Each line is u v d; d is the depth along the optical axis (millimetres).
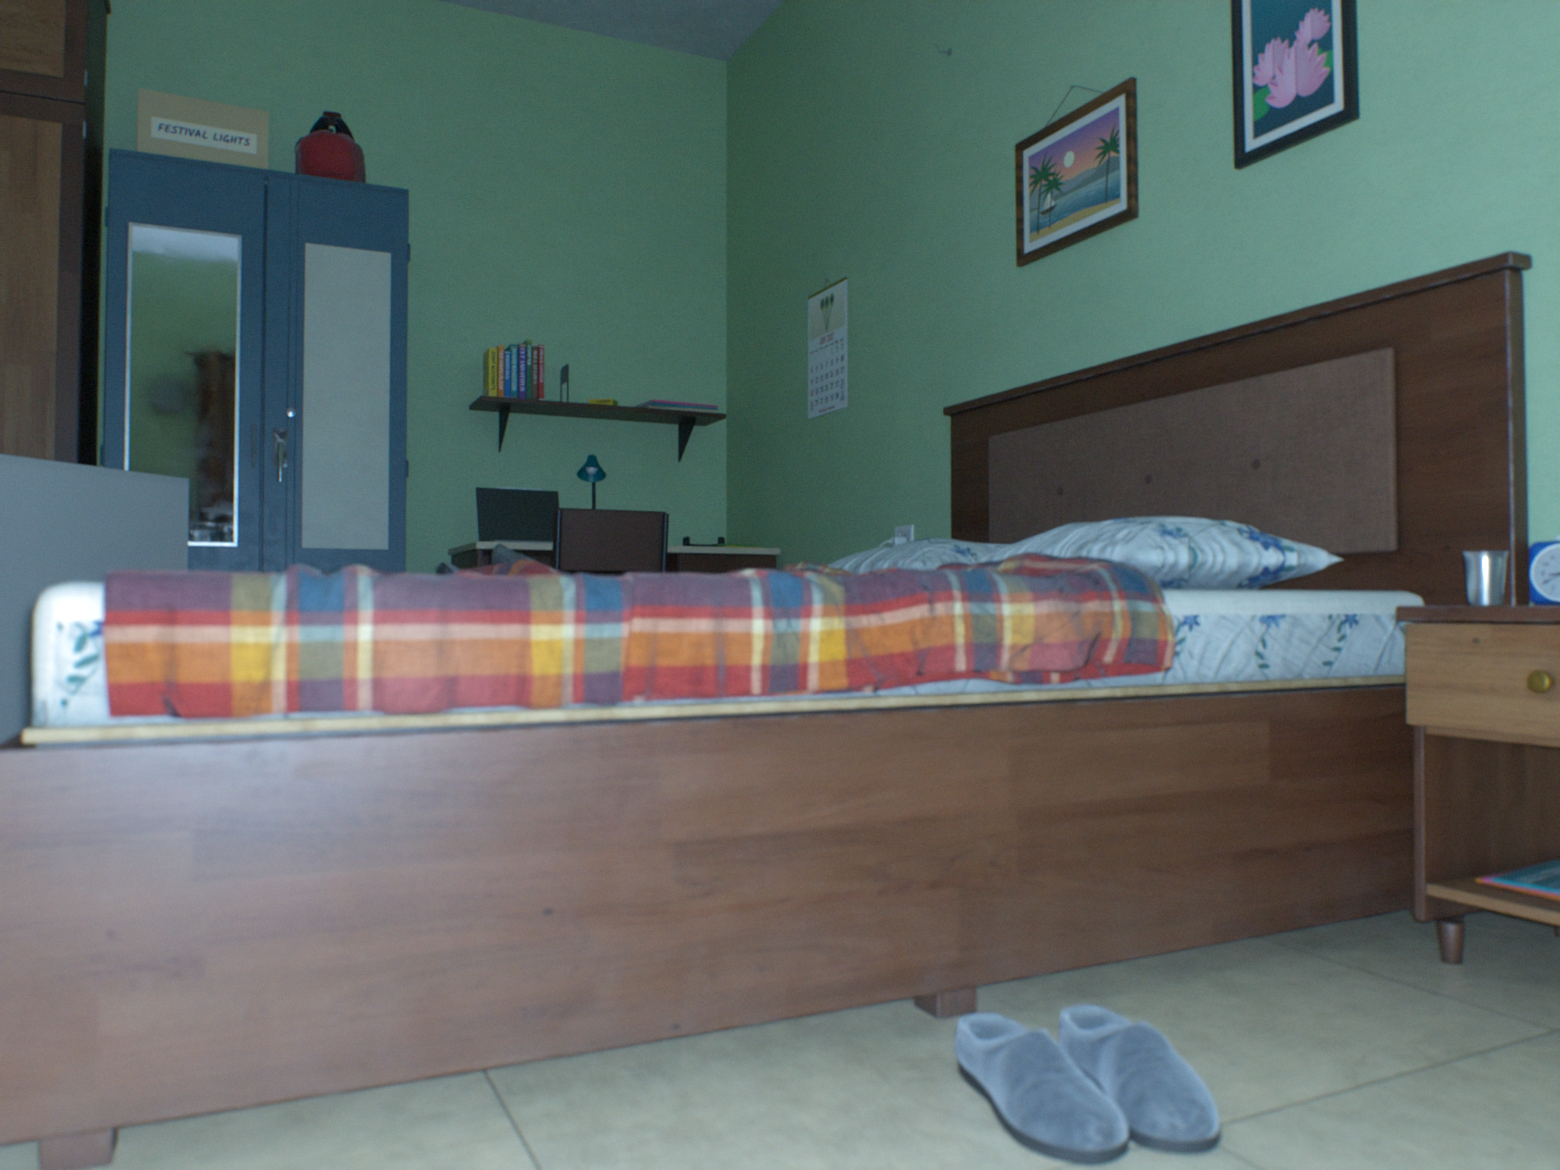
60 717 1077
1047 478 2962
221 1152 1099
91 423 3836
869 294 3943
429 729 1219
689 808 1282
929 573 1488
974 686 1520
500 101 4666
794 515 4451
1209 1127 1091
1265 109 2417
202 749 1075
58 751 1024
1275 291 2406
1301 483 2256
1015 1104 1137
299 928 1108
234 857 1084
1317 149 2311
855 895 1370
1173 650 1614
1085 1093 1117
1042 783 1491
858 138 4019
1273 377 2319
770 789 1325
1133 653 1597
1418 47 2109
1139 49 2771
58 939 1021
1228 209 2521
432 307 4536
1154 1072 1150
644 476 4901
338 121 4096
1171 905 1582
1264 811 1661
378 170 4457
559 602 1268
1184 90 2639
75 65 3509
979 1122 1171
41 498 2746
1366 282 2210
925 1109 1202
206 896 1073
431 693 1202
